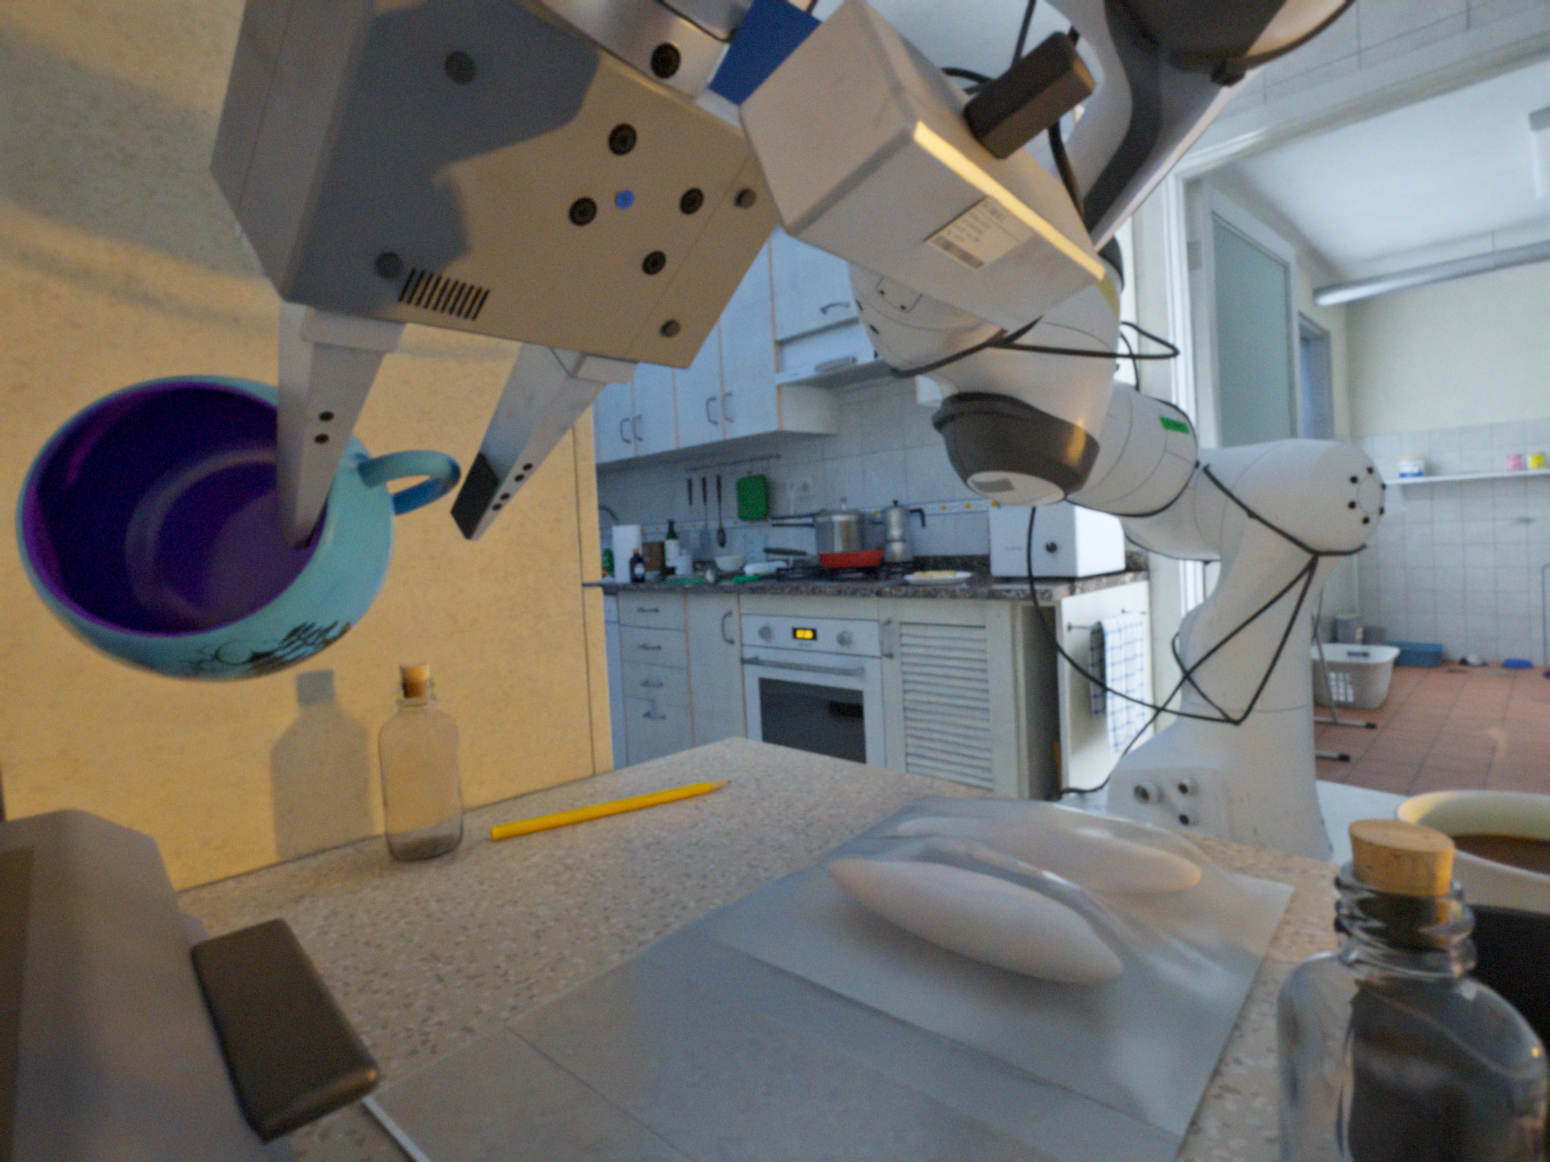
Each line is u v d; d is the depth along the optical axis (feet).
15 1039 0.490
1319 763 10.542
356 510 0.885
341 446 0.778
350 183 0.549
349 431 0.769
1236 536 2.317
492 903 1.164
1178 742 2.535
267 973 0.666
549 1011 0.884
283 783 1.381
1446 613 16.855
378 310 0.632
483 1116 0.723
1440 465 16.795
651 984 0.929
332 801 1.435
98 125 1.222
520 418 0.938
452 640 1.599
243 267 1.355
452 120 0.559
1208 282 7.433
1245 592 2.326
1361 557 17.877
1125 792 2.684
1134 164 0.875
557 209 0.663
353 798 1.461
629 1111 0.720
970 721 6.826
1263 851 1.199
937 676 7.060
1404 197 12.036
